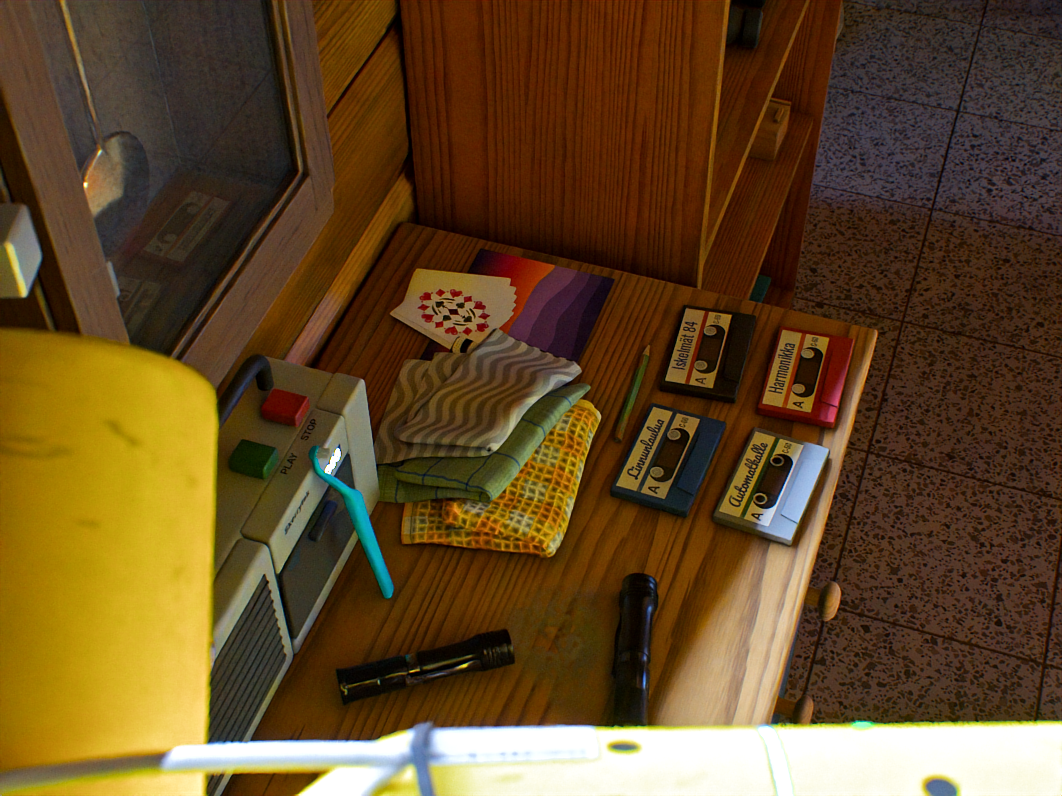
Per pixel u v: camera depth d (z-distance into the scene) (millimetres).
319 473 1060
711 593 1159
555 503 1190
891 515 2265
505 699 1099
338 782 354
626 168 1358
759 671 1113
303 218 936
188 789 370
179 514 375
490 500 1175
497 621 1144
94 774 330
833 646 2113
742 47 1737
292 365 1126
